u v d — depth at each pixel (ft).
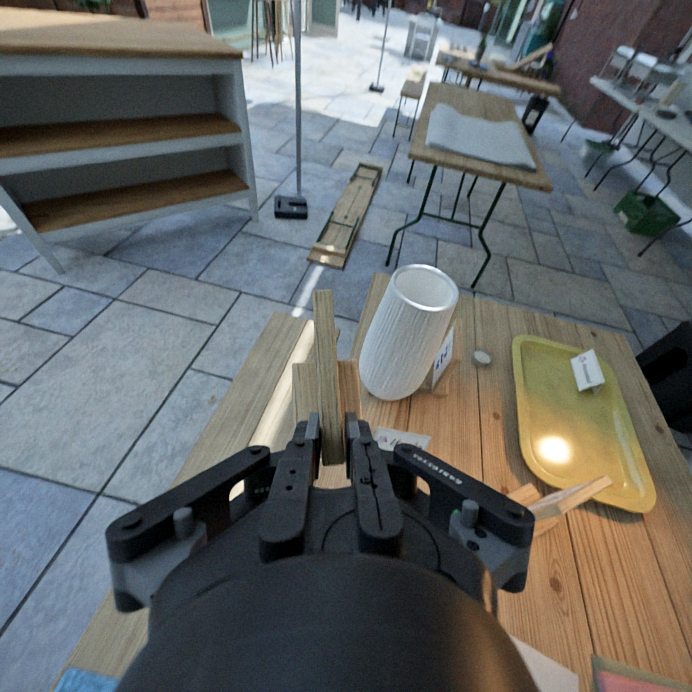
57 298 5.012
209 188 6.215
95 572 3.030
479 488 0.348
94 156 4.600
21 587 2.890
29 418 3.818
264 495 0.414
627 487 1.750
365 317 2.307
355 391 0.932
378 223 7.980
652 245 9.598
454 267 7.244
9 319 4.656
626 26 16.420
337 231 7.300
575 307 6.961
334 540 0.273
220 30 15.569
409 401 1.911
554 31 25.493
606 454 1.870
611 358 2.426
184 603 0.214
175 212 5.874
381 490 0.314
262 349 3.145
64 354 4.416
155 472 3.653
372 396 1.891
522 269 7.624
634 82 16.481
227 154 6.609
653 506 1.649
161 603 0.217
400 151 11.447
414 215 8.542
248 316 5.372
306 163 9.596
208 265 6.054
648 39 15.270
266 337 3.248
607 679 1.214
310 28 25.058
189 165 6.311
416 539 0.276
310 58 19.211
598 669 1.245
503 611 1.324
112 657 1.708
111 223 5.304
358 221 7.725
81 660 1.684
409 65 22.731
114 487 3.497
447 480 0.362
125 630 1.779
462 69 10.185
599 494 1.646
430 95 7.092
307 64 18.051
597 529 1.595
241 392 2.814
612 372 2.237
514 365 2.137
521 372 2.107
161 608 0.213
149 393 4.245
